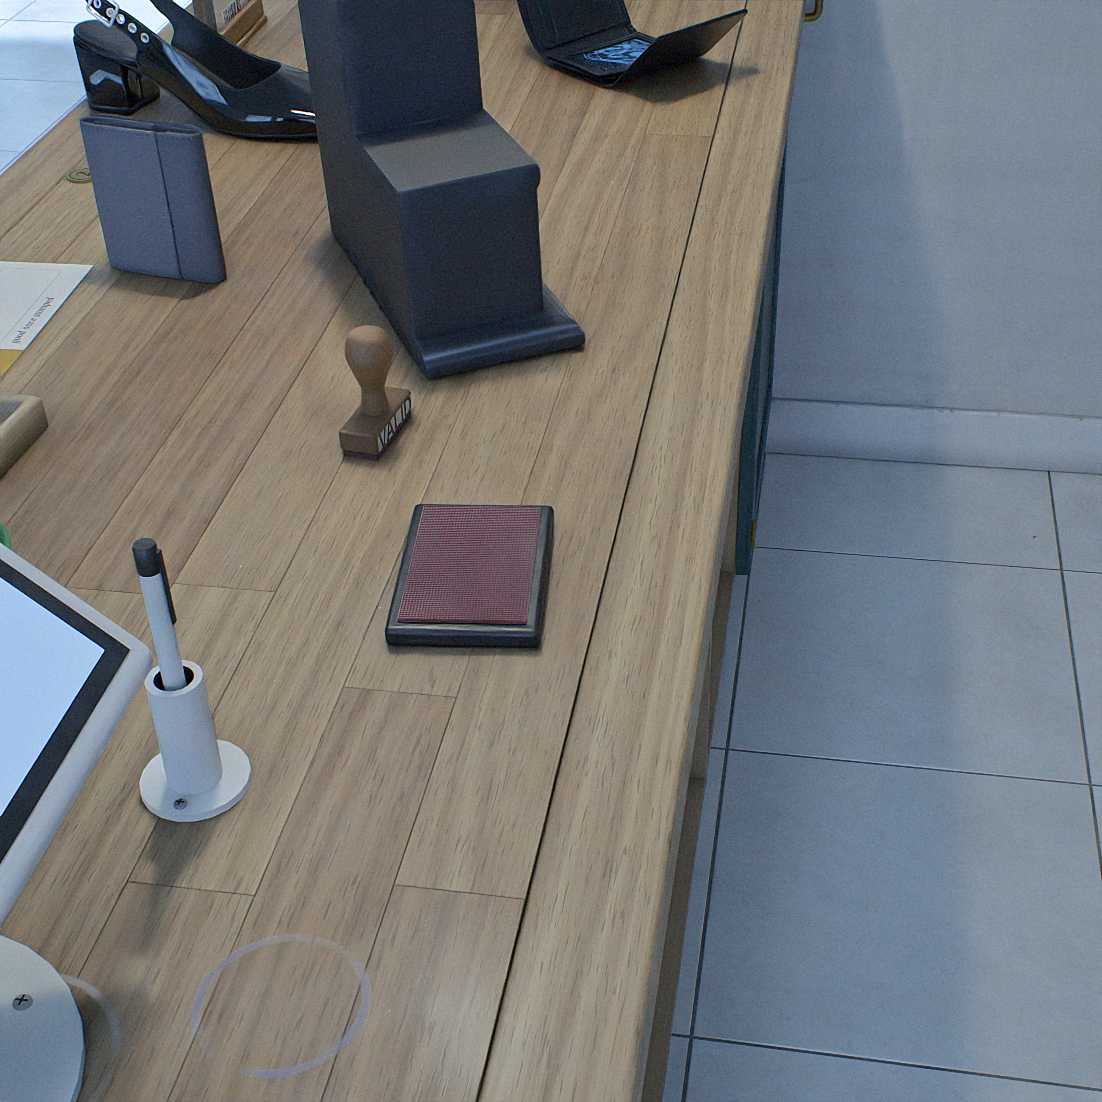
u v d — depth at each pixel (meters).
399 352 1.018
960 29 2.178
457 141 0.990
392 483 0.897
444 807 0.692
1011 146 2.259
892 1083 1.647
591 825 0.681
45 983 0.613
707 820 1.951
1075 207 2.294
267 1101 0.577
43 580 0.597
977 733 2.060
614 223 1.163
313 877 0.662
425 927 0.639
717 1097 1.640
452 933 0.636
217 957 0.630
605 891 0.651
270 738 0.731
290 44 1.495
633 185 1.216
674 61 1.396
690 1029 1.709
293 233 1.165
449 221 0.956
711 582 0.818
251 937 0.638
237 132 1.309
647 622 0.791
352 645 0.783
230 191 1.229
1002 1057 1.669
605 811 0.687
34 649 0.575
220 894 0.657
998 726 2.070
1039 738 2.050
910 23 2.184
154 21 4.461
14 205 1.218
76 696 0.575
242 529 0.866
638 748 0.718
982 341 2.439
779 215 2.306
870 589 2.309
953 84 2.222
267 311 1.068
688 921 1.825
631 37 1.464
